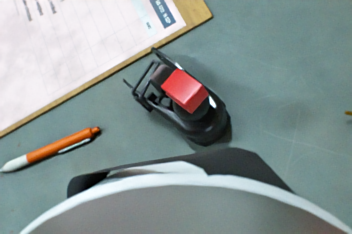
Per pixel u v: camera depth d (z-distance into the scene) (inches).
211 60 15.20
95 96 16.33
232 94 14.44
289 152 13.08
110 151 15.21
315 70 13.77
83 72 16.75
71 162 15.59
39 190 15.61
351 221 11.82
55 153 15.98
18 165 15.88
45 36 18.17
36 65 17.72
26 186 15.87
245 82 14.44
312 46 14.11
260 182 1.99
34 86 17.33
